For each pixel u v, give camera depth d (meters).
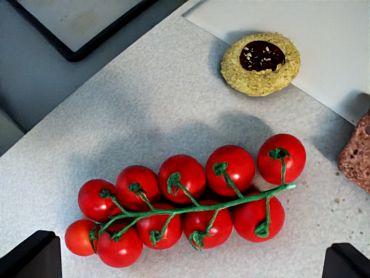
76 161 0.276
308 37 0.283
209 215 0.199
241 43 0.274
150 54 0.314
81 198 0.226
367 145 0.209
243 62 0.265
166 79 0.295
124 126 0.282
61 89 0.462
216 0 0.331
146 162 0.261
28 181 0.278
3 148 0.385
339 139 0.233
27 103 0.466
